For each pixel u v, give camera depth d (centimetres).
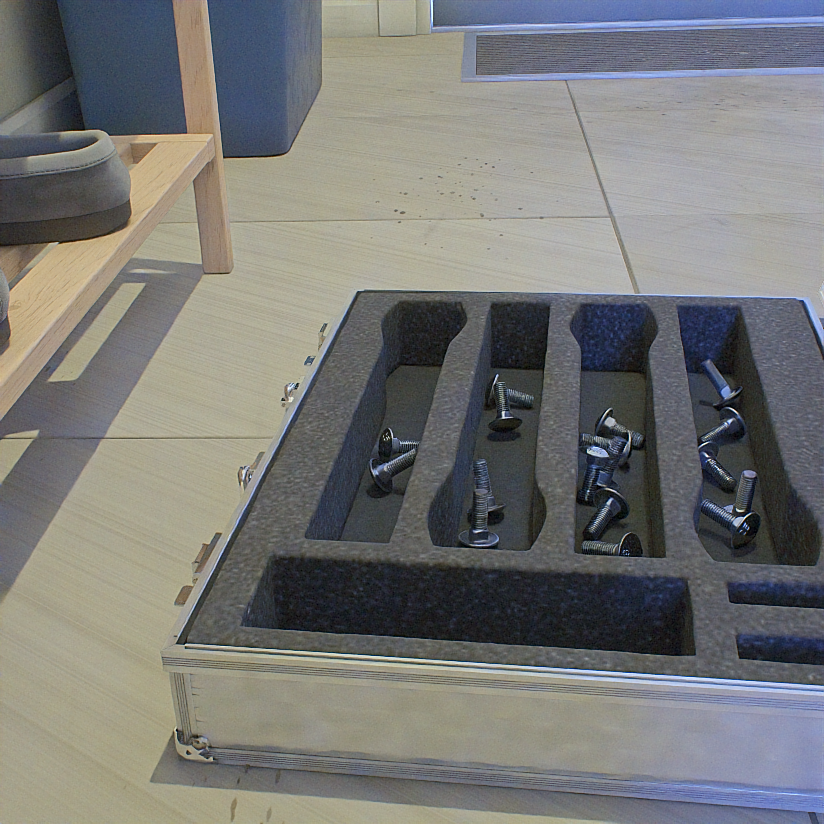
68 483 69.6
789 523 56.1
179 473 70.2
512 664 44.5
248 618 48.6
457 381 67.1
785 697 42.4
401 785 46.8
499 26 214.2
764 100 155.5
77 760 48.7
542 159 132.6
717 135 139.6
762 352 69.3
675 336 71.8
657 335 72.2
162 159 89.4
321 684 45.5
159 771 48.0
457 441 60.7
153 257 106.4
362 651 45.4
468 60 186.1
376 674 44.8
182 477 69.8
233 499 67.3
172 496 67.8
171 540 63.6
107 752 49.1
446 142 141.2
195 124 96.1
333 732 46.5
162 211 80.8
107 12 130.1
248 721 46.9
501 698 44.5
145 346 88.0
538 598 50.7
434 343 79.8
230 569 50.8
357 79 178.4
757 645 45.9
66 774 48.0
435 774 46.7
